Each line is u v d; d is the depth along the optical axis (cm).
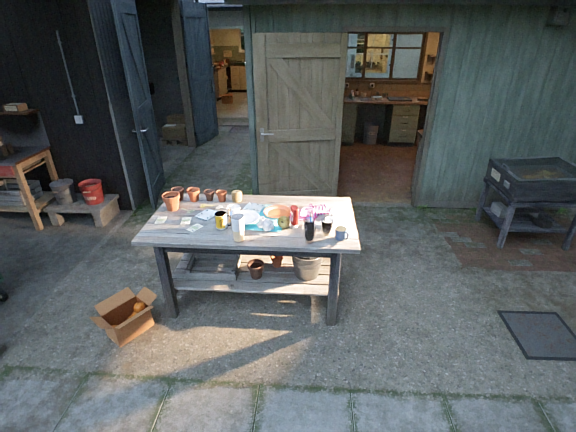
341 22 369.7
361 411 219.4
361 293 316.6
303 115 402.9
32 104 402.2
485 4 352.1
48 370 245.5
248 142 720.1
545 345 261.9
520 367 245.6
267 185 435.4
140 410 220.4
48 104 401.0
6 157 388.5
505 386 232.7
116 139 416.1
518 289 318.7
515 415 215.0
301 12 367.8
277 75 378.7
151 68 703.4
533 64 373.9
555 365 246.3
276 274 301.0
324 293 279.4
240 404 224.3
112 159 428.4
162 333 276.5
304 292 280.7
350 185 526.6
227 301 308.5
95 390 232.4
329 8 364.3
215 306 303.1
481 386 233.2
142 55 447.2
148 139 451.1
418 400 225.2
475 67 380.6
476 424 210.7
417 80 685.9
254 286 287.4
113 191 449.5
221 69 1106.3
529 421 211.3
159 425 212.1
